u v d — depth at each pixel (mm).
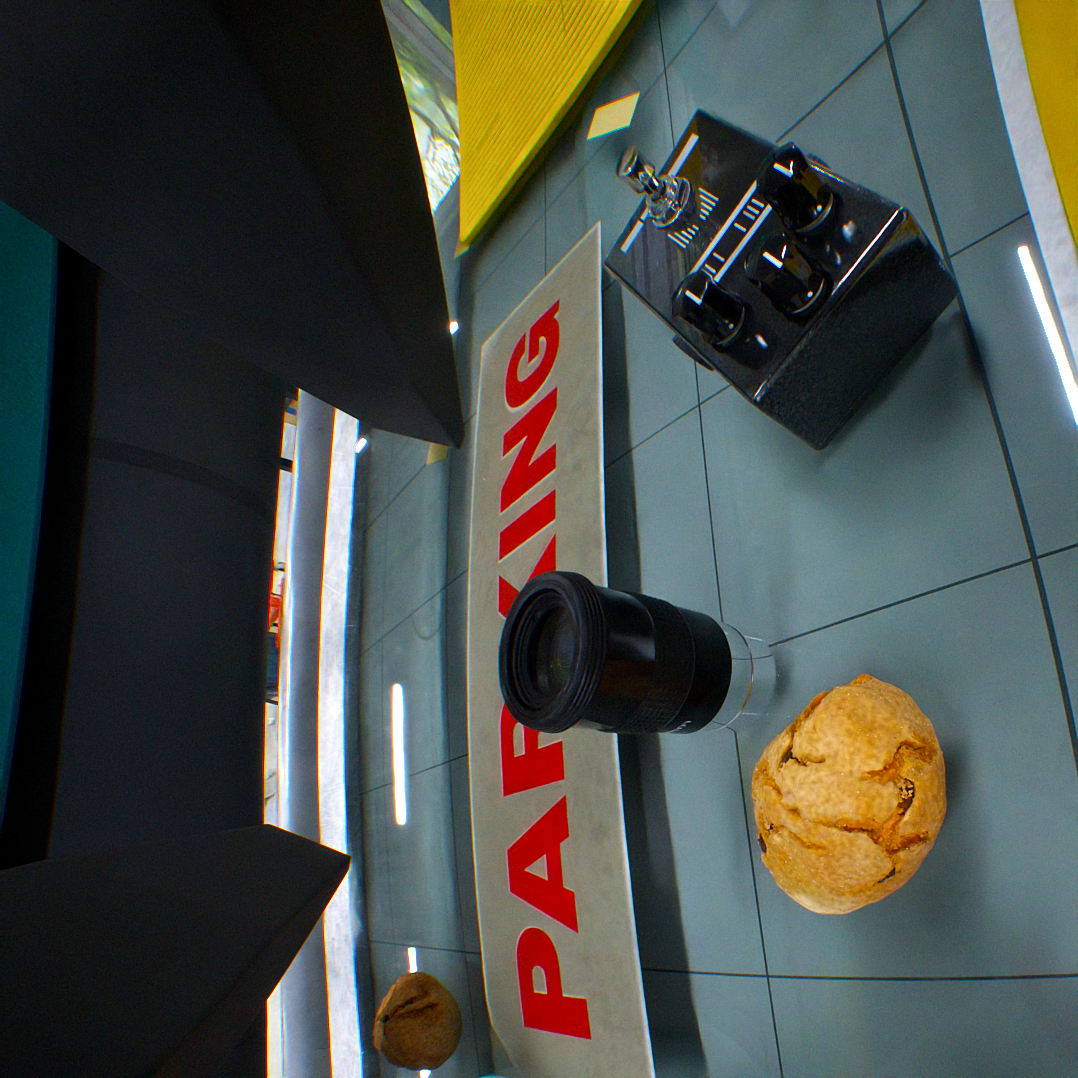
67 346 254
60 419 247
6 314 232
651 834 221
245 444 299
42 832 218
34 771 220
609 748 208
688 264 168
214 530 278
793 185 129
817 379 153
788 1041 182
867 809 126
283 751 489
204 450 279
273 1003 3558
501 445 282
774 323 146
